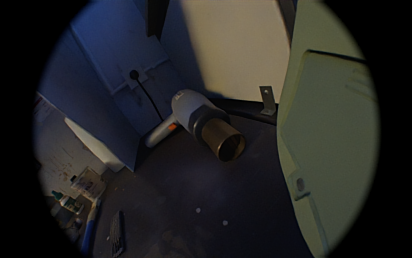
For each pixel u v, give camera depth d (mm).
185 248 68
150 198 137
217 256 55
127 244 82
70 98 127
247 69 158
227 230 70
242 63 157
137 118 439
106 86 336
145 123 463
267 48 107
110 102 325
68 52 155
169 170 172
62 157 246
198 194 113
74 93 143
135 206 133
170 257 63
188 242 72
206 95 348
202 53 216
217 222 80
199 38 186
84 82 197
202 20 144
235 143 127
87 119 158
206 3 112
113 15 247
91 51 259
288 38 81
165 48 342
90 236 99
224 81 229
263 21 85
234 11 98
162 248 72
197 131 140
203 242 68
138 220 110
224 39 147
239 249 55
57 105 92
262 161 109
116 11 245
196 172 143
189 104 173
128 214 124
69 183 271
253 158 118
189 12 146
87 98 187
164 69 434
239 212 79
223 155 128
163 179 160
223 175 120
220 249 59
